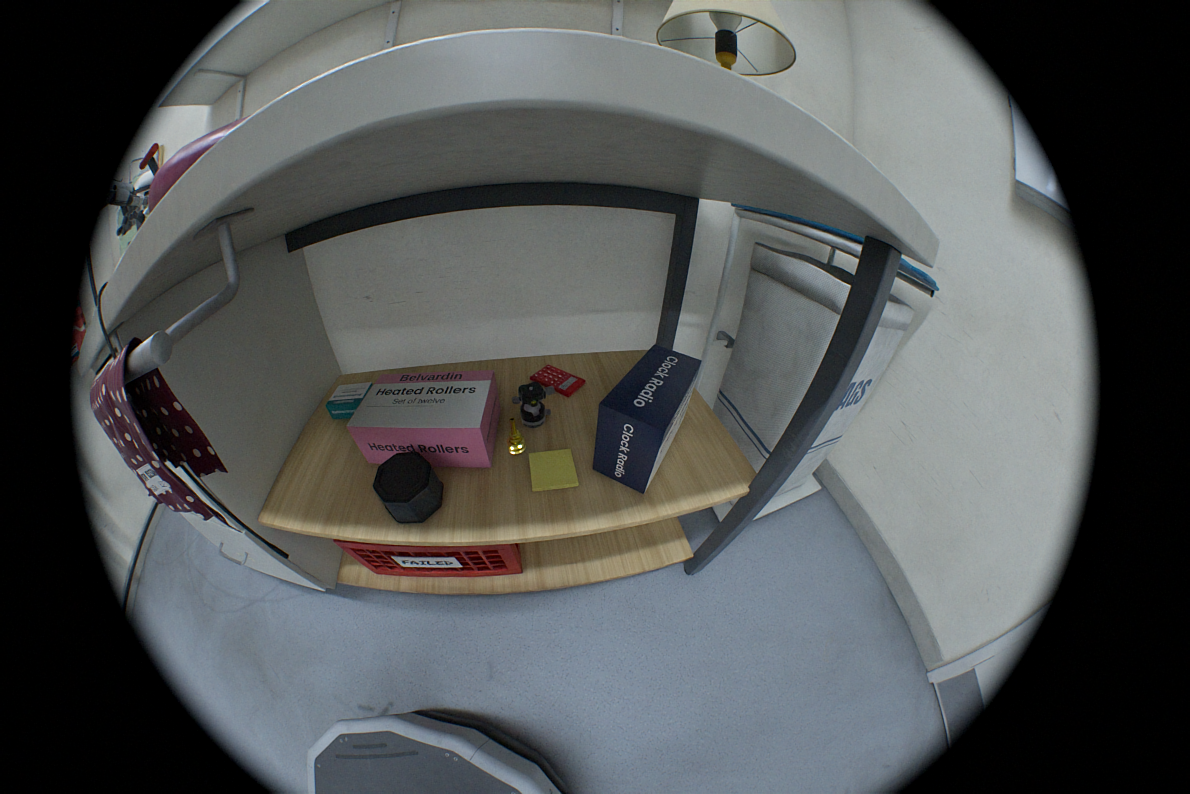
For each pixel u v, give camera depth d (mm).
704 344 910
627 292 755
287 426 433
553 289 712
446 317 693
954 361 362
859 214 121
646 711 373
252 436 316
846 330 253
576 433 560
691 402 653
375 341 677
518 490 447
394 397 463
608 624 572
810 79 366
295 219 218
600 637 543
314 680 249
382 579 509
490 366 738
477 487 444
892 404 607
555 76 62
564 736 319
